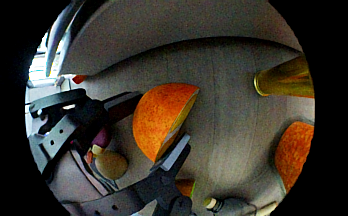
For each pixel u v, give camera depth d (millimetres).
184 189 74
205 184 97
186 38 67
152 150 63
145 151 69
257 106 69
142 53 103
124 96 77
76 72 86
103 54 71
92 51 58
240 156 79
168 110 59
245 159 77
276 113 60
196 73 86
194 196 105
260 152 70
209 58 80
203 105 88
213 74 81
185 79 90
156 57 97
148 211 161
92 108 54
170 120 57
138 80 109
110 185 200
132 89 114
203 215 105
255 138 72
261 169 69
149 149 64
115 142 142
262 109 67
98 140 101
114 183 179
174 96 63
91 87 152
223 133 84
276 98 59
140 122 67
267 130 66
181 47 87
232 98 78
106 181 201
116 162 111
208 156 92
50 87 2660
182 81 92
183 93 63
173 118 57
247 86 71
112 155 118
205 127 90
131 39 60
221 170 88
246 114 74
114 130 137
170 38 67
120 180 164
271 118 63
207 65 81
